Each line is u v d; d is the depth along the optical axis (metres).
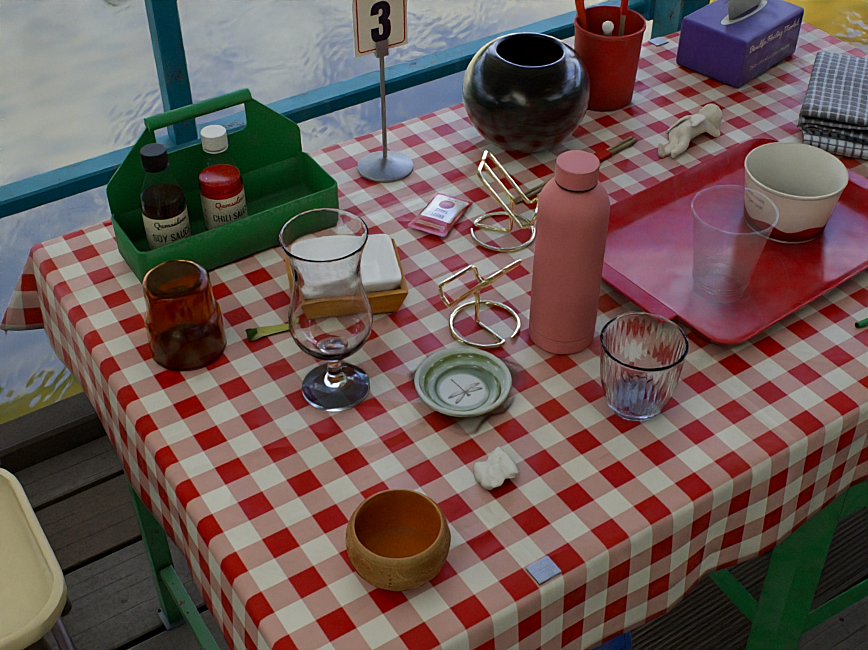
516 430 1.086
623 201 1.339
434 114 1.537
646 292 1.207
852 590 1.605
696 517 1.033
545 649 0.999
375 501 0.963
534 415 1.102
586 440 1.076
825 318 1.213
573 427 1.089
